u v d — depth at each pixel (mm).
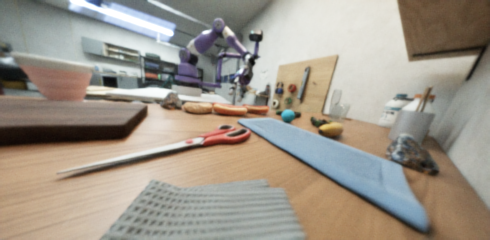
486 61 378
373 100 873
